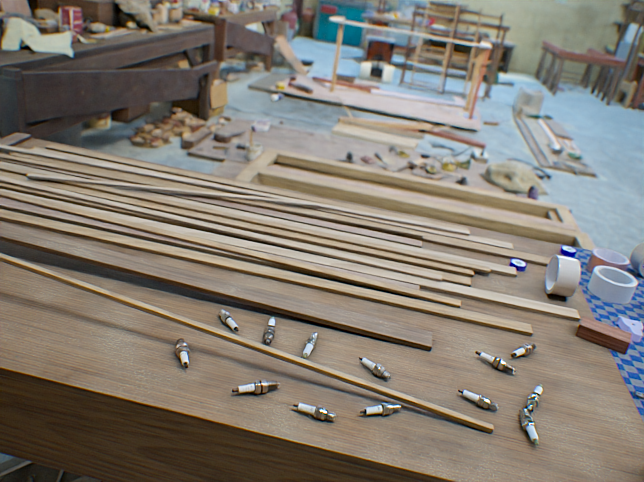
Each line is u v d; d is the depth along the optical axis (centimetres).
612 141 696.3
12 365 88.6
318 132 540.3
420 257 140.6
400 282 128.6
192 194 154.6
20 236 116.1
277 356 94.1
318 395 92.5
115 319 103.0
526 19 1144.5
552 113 811.3
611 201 476.1
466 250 151.7
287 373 96.3
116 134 449.8
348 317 111.1
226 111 562.1
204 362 95.8
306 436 84.1
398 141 534.8
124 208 141.4
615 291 135.0
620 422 97.0
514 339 115.8
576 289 140.2
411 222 159.1
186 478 92.2
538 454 87.5
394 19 967.6
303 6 1212.4
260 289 114.4
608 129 763.0
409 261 139.0
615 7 1107.4
